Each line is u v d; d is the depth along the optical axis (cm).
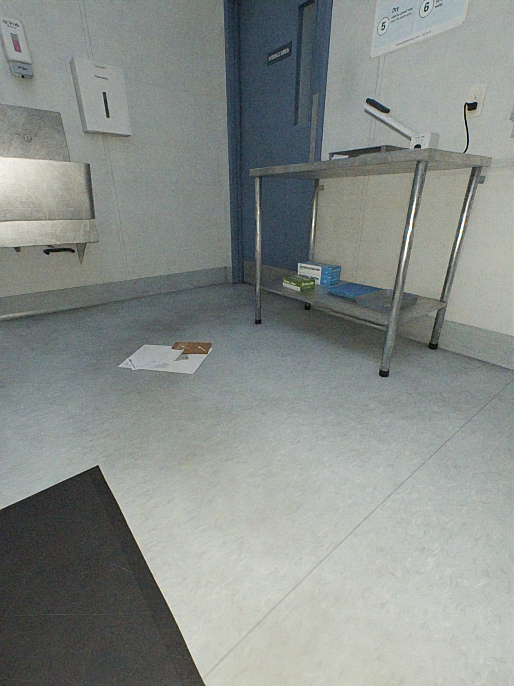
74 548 76.7
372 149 153.4
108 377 151.7
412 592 69.0
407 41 159.9
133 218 257.3
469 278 163.6
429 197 168.4
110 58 219.3
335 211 212.7
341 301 171.6
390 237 189.0
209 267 313.3
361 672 57.8
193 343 185.8
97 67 207.8
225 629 63.2
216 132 277.9
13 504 88.8
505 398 134.8
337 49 186.7
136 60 228.4
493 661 59.5
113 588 68.9
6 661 58.9
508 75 136.1
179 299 270.5
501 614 65.8
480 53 141.0
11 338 195.1
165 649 59.8
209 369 158.3
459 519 84.4
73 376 152.8
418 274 182.0
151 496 90.8
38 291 233.1
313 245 225.5
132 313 237.3
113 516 84.5
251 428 117.3
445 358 168.2
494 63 138.4
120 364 163.2
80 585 69.5
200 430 116.4
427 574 72.3
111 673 57.1
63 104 211.4
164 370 157.2
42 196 177.6
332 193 211.2
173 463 102.0
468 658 59.7
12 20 181.6
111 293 263.8
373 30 170.1
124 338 194.4
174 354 172.7
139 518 84.7
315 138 209.7
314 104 214.1
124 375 153.3
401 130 154.4
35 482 95.9
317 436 113.2
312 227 220.7
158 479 96.3
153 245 273.4
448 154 120.9
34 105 203.3
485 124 145.0
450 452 106.3
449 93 152.1
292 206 249.4
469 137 150.2
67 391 140.9
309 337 194.6
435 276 175.5
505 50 135.2
